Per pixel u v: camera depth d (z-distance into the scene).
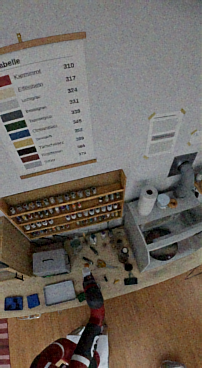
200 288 1.815
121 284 1.275
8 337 1.602
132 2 0.403
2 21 0.372
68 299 1.223
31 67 0.502
